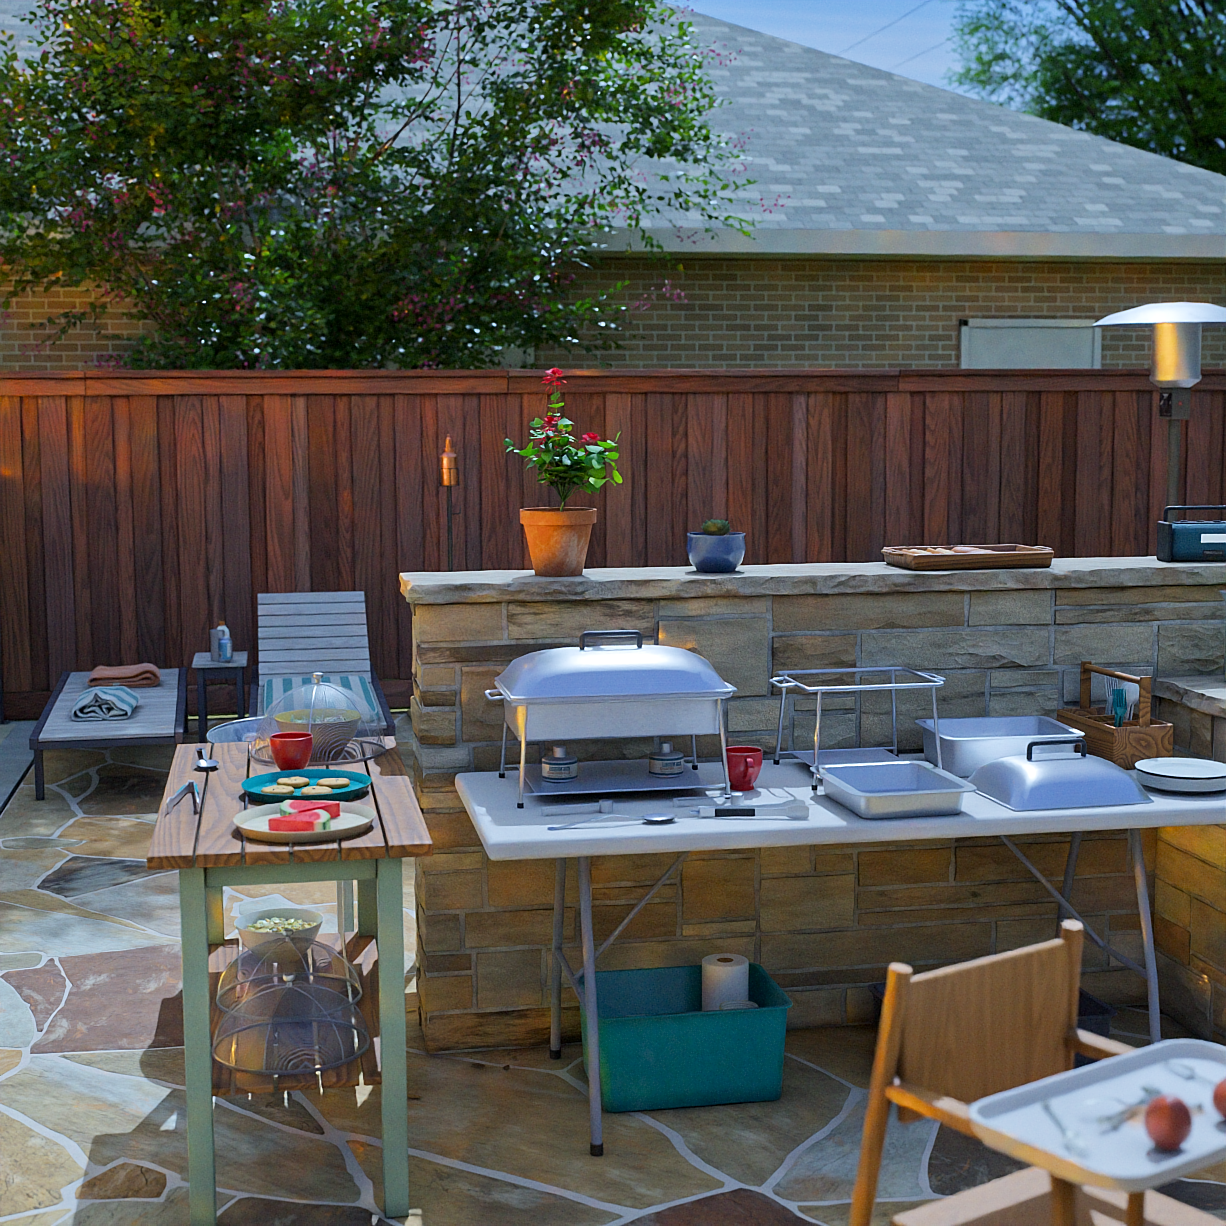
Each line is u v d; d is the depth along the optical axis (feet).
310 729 14.685
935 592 15.997
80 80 33.388
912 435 34.620
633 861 15.747
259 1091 12.255
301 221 35.348
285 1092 14.794
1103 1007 14.967
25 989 17.419
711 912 15.939
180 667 31.617
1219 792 14.393
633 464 33.699
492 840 12.971
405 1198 12.503
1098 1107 7.780
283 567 32.695
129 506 32.151
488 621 15.308
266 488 32.489
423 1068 15.313
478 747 15.403
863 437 34.384
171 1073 15.227
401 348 36.874
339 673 29.854
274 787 13.510
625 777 14.605
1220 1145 7.221
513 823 13.471
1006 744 15.018
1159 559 16.920
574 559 15.656
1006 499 35.034
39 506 31.869
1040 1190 8.477
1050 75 90.298
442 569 33.213
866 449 34.421
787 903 16.052
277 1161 13.451
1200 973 15.889
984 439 34.821
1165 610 16.413
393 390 32.648
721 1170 13.263
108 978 17.747
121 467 32.056
